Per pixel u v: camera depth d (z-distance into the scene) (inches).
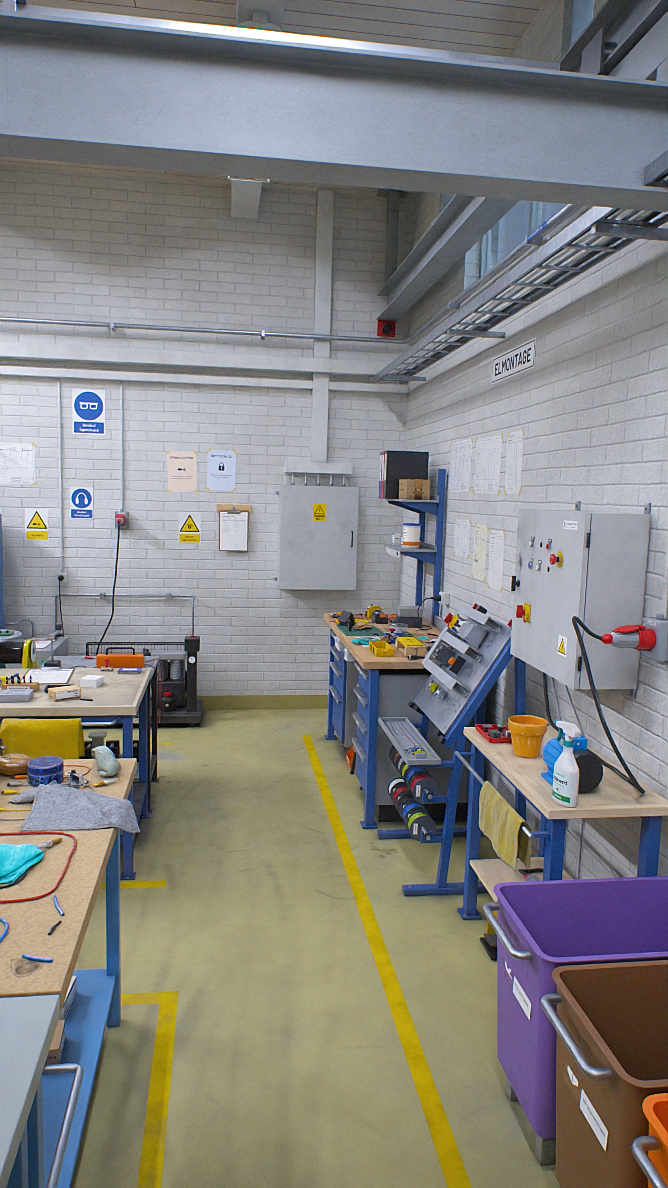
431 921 126.98
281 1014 103.29
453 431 193.92
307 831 159.54
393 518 247.54
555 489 134.01
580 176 82.94
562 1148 72.78
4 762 90.55
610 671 105.41
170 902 130.56
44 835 76.08
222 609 243.90
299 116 78.39
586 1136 67.61
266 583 244.72
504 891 89.71
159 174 222.54
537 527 117.62
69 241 224.38
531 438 144.70
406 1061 95.34
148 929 122.37
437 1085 91.58
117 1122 84.93
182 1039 98.06
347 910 129.62
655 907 92.57
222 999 106.00
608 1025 74.96
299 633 248.19
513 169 81.91
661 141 83.63
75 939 58.72
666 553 98.82
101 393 230.73
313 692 251.29
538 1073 78.51
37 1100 54.83
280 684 249.48
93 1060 84.28
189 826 160.33
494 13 144.47
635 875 106.93
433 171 78.39
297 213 231.83
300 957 116.11
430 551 199.11
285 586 237.71
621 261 112.48
